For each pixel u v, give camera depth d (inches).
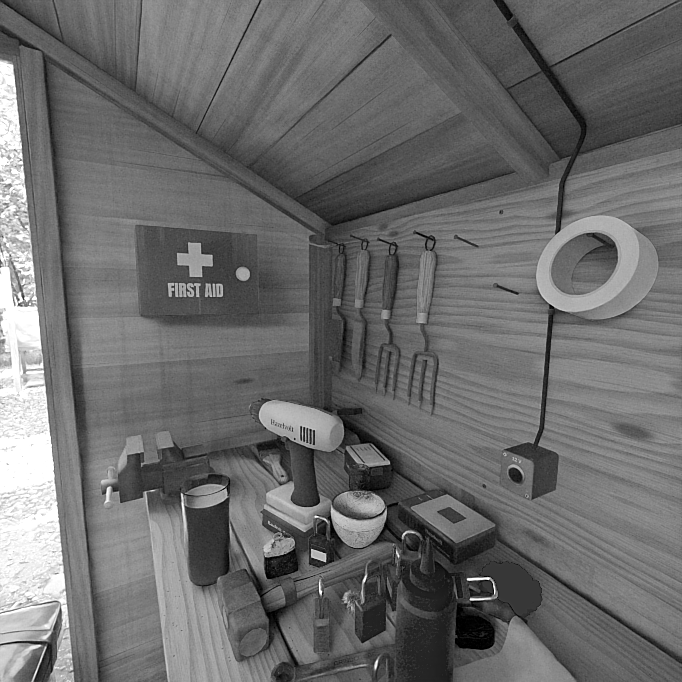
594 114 19.05
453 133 24.12
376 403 38.05
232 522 28.41
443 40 17.28
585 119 19.51
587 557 21.03
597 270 19.71
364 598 18.79
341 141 29.69
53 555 75.25
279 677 17.07
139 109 35.47
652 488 18.19
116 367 38.41
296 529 25.28
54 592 66.53
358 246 39.17
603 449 19.98
